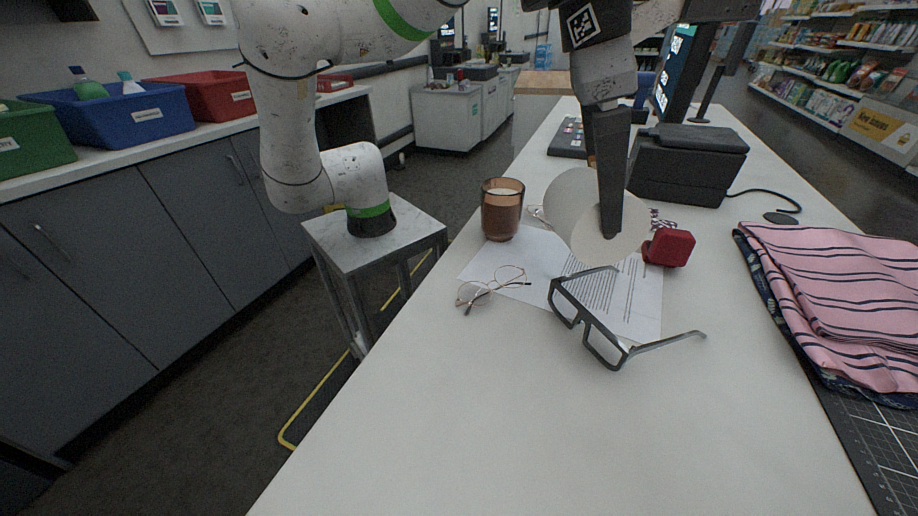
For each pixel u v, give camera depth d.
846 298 0.430
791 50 5.745
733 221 0.630
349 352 1.477
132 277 1.138
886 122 3.120
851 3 4.285
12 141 0.869
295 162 0.627
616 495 0.273
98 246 1.038
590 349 0.389
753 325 0.419
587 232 0.271
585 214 0.261
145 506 1.023
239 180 1.416
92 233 1.018
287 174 0.647
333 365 1.429
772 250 0.517
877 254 0.494
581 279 0.498
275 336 1.572
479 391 0.352
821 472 0.284
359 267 0.824
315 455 0.303
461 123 3.296
